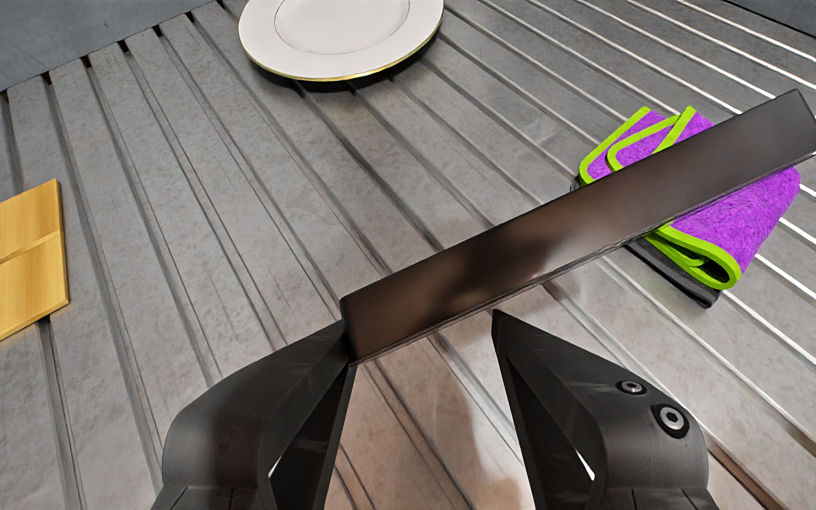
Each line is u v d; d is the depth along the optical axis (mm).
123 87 441
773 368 249
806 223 305
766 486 216
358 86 423
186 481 71
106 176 367
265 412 75
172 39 491
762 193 282
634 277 287
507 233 115
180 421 73
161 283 302
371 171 366
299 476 105
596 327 271
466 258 115
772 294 275
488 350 263
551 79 415
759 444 226
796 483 216
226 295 294
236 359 267
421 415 243
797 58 415
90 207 347
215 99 422
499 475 224
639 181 113
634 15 473
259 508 72
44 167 377
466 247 115
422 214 327
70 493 233
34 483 232
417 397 249
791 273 283
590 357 96
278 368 94
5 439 246
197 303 292
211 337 277
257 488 71
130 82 446
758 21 455
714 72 416
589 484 101
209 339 276
